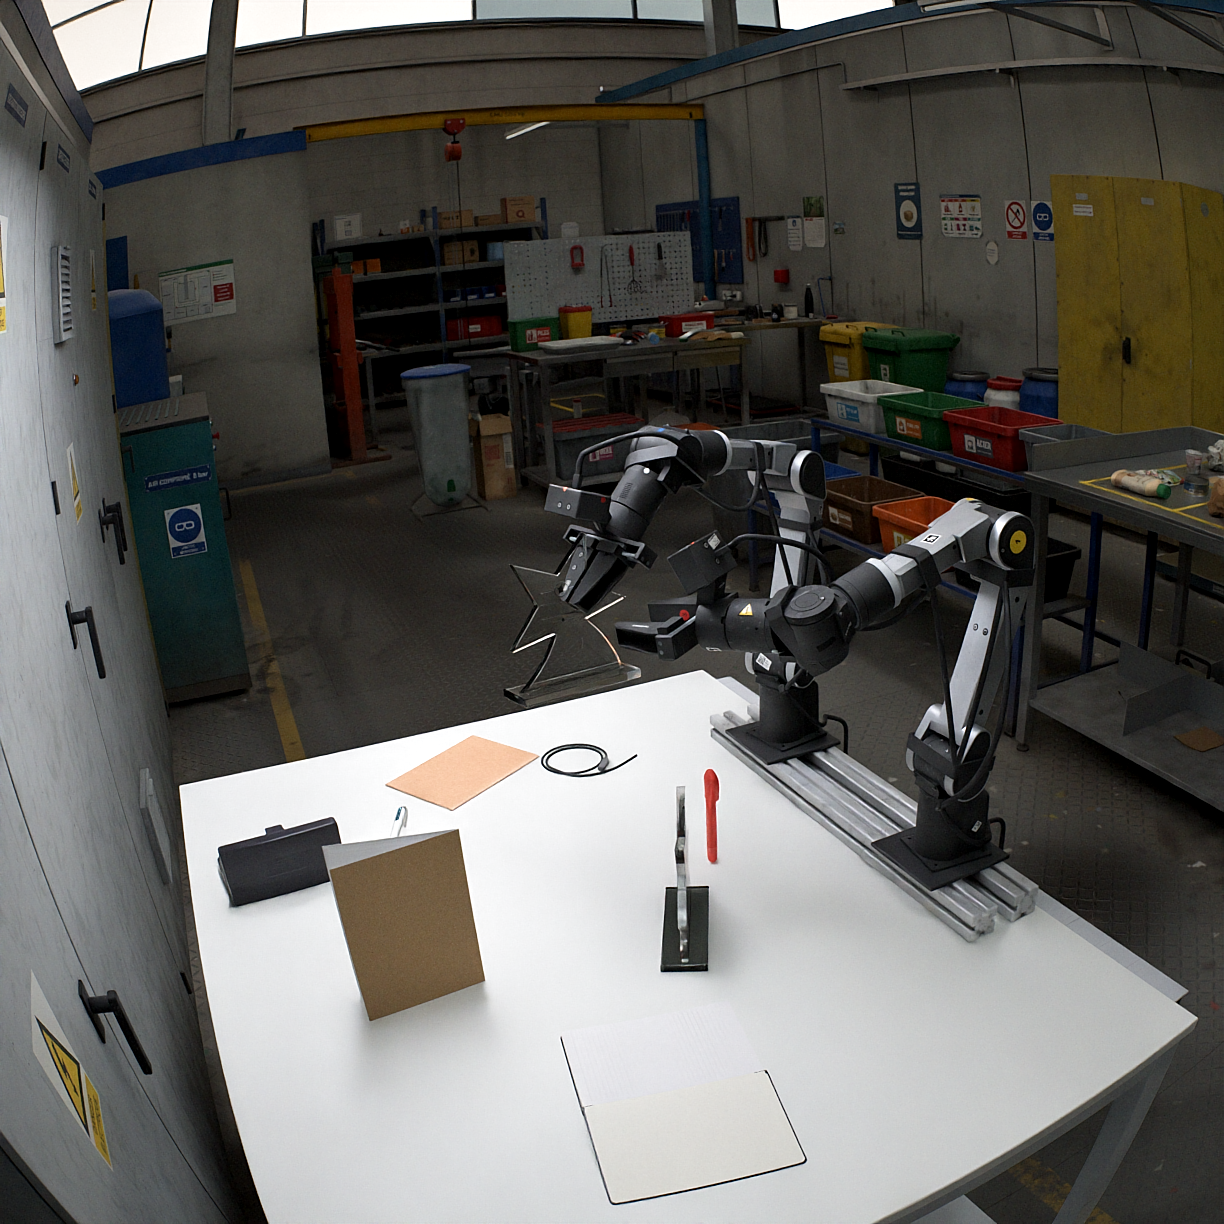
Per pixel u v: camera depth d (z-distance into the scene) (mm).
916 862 1275
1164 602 4334
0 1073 557
